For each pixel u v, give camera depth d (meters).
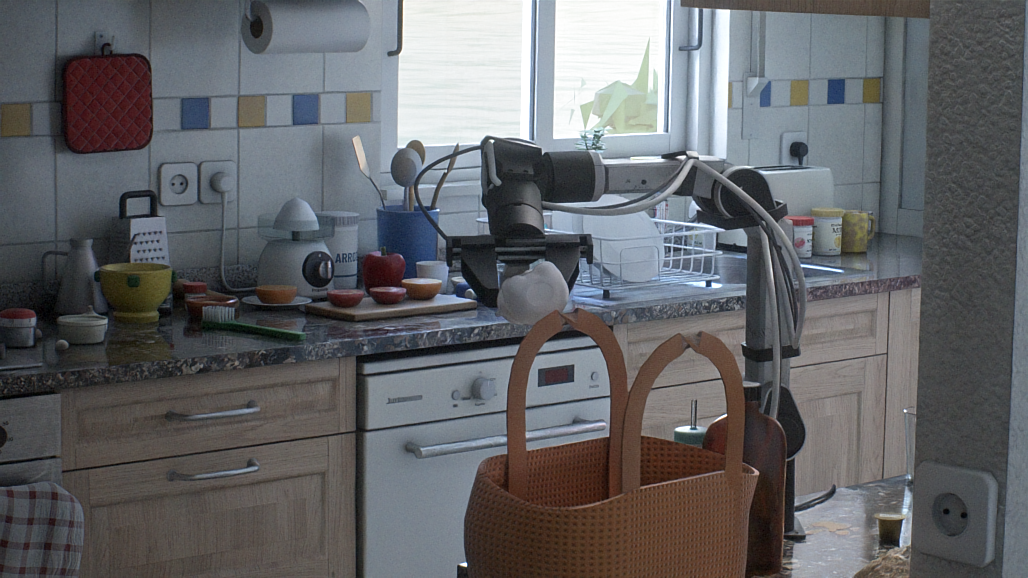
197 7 4.574
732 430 2.126
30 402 3.692
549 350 4.460
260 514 4.050
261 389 4.041
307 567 4.126
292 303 4.481
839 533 2.738
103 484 3.827
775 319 2.561
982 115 2.002
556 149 5.367
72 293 4.297
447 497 4.313
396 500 4.232
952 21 2.020
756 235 2.694
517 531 2.048
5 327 3.918
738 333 4.837
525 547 2.041
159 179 4.538
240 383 4.000
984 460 2.016
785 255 2.693
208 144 4.617
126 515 3.867
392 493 4.224
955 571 2.044
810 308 4.971
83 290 4.300
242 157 4.675
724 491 2.127
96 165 4.446
